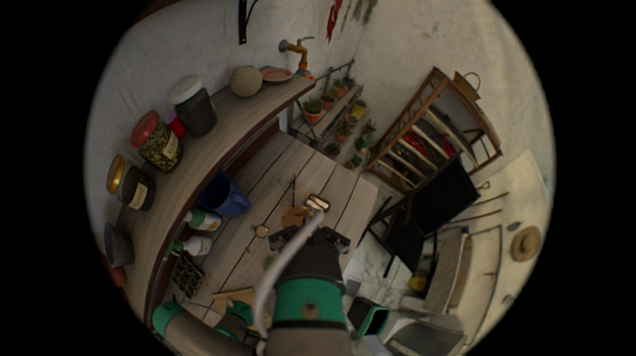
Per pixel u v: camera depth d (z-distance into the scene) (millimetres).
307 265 102
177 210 130
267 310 304
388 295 1001
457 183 799
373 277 1118
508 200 439
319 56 624
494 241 442
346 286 1038
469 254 698
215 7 85
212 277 312
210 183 361
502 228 400
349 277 1097
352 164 1218
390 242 862
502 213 482
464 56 429
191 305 182
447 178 863
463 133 927
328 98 916
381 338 490
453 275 575
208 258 348
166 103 146
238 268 371
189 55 131
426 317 552
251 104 262
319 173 644
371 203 622
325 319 52
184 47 105
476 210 962
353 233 537
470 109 517
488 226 641
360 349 475
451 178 834
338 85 927
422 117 1147
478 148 870
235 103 256
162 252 89
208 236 394
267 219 498
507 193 478
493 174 820
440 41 497
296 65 520
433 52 624
